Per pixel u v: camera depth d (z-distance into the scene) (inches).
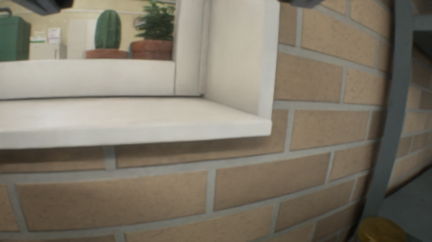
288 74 10.55
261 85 10.02
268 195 11.80
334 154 13.67
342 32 11.70
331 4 10.90
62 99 11.80
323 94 11.95
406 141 19.94
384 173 14.94
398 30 13.07
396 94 13.91
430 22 10.78
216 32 13.81
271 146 11.07
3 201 6.16
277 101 10.61
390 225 10.66
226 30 12.59
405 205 16.60
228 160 10.15
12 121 5.97
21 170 6.39
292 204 12.92
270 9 9.34
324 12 10.78
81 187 7.58
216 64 13.96
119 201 8.36
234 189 10.69
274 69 10.13
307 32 10.53
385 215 15.39
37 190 6.79
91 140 6.39
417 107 19.89
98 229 8.18
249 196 11.21
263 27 9.47
